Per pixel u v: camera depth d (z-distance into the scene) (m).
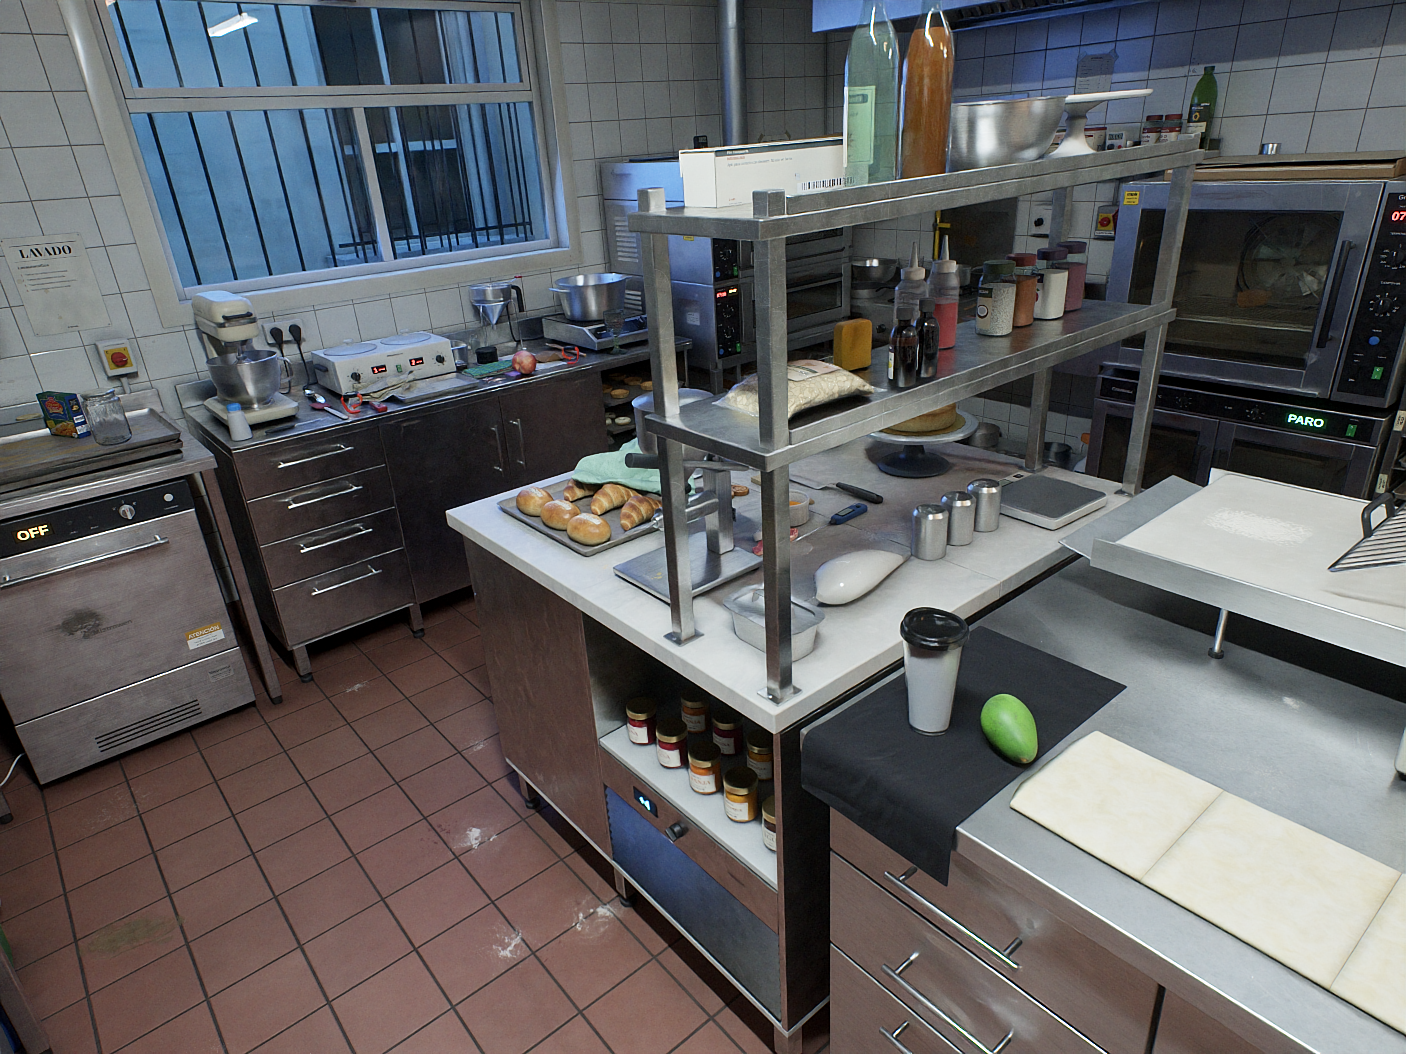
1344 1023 0.855
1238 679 1.352
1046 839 1.080
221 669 2.888
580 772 2.055
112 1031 1.947
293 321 3.318
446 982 1.996
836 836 1.361
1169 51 3.451
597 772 1.979
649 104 4.070
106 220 2.923
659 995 1.932
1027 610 1.569
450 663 3.208
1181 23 3.395
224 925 2.187
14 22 2.661
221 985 2.031
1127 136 3.653
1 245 2.777
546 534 1.987
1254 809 1.096
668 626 1.592
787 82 4.542
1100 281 3.912
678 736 1.783
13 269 2.810
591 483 2.116
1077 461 4.127
